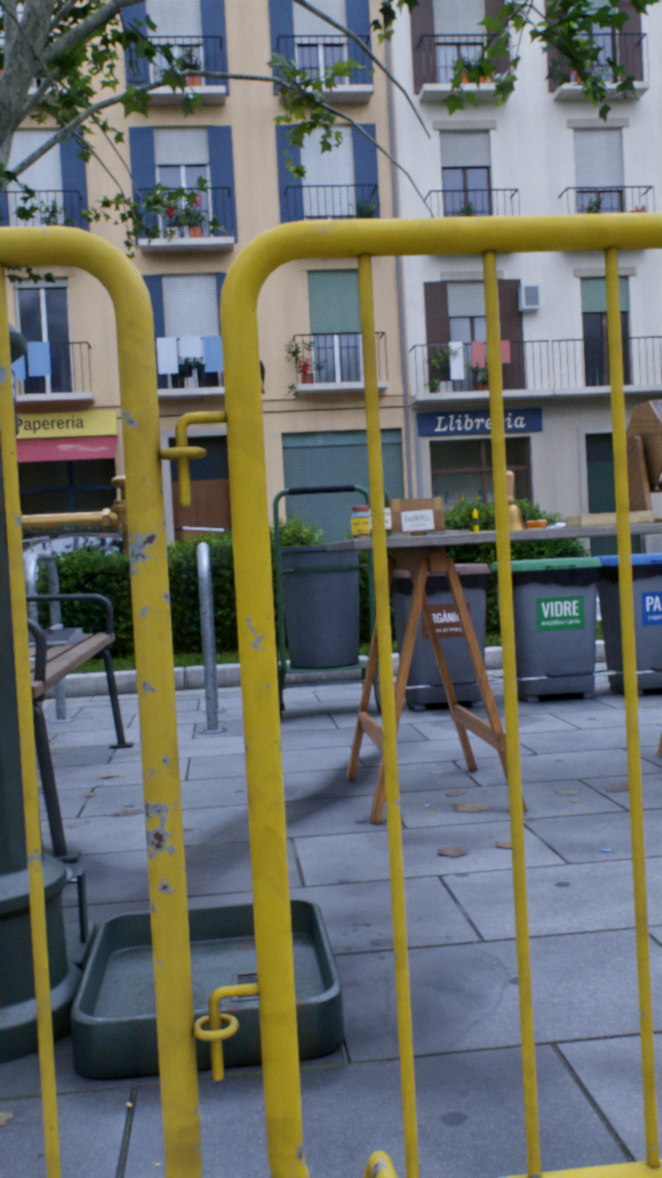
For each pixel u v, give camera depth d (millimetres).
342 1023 1535
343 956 1869
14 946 1572
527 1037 926
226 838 2697
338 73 9637
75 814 3048
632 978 1709
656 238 915
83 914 1918
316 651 4573
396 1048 1513
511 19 8394
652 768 3244
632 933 1903
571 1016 1585
